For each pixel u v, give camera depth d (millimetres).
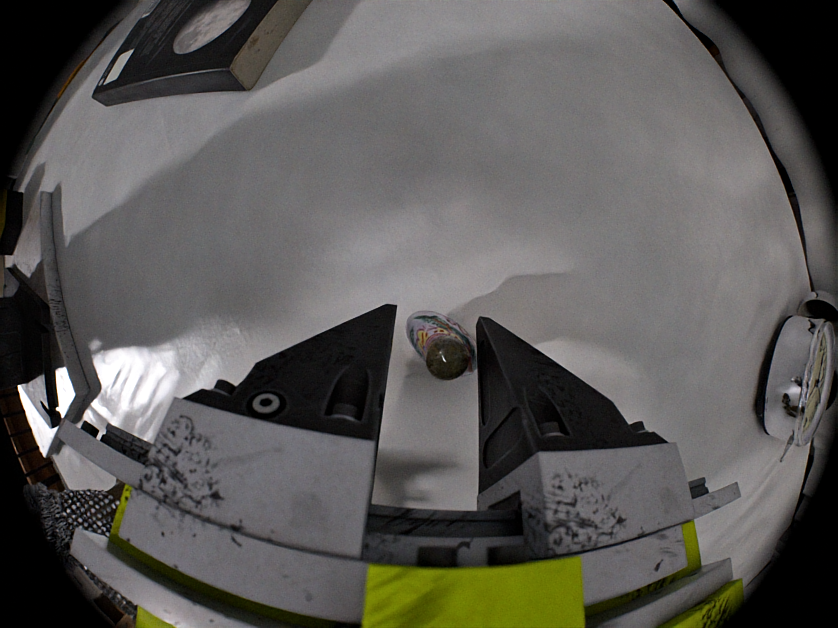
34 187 147
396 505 148
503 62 128
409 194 136
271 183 138
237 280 143
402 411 144
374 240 138
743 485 140
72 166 143
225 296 144
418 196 136
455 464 145
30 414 150
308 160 137
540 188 133
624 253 134
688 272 132
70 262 149
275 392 57
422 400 143
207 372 147
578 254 135
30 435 462
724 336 133
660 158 128
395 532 51
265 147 137
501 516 55
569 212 134
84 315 151
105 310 149
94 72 134
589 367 139
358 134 135
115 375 152
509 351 89
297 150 136
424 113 133
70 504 79
